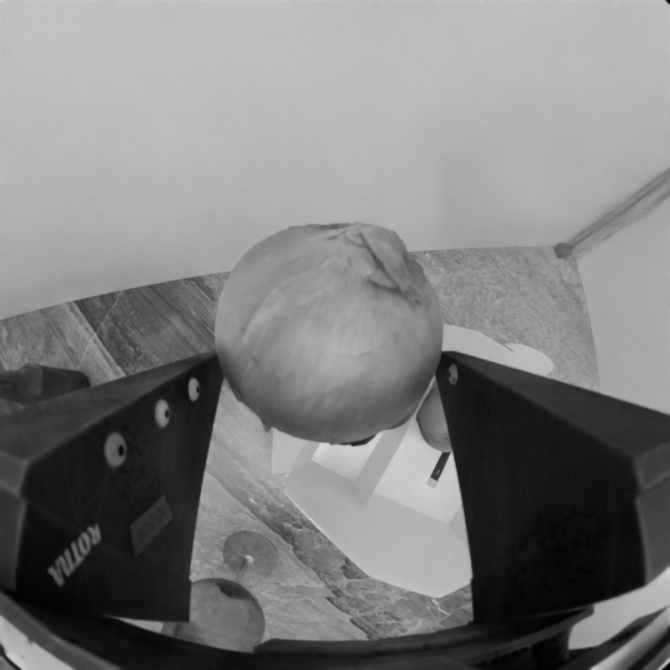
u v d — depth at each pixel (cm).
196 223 29.2
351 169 24.6
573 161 22.3
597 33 8.1
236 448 38.6
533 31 10.2
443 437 31.9
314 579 35.9
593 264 39.1
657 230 24.9
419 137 21.0
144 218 26.3
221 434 38.9
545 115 17.3
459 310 41.7
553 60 11.9
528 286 42.4
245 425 39.1
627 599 22.0
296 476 31.8
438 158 23.6
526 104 16.5
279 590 35.5
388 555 23.3
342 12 10.7
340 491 33.3
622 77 10.7
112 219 25.0
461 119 18.9
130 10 7.6
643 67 8.5
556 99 15.3
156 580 5.6
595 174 23.7
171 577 6.3
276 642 5.7
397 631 34.2
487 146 21.8
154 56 11.2
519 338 41.2
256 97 16.1
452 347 29.0
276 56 13.2
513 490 6.1
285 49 12.8
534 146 21.1
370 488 32.9
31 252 25.4
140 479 5.9
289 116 18.1
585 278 41.6
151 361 40.2
